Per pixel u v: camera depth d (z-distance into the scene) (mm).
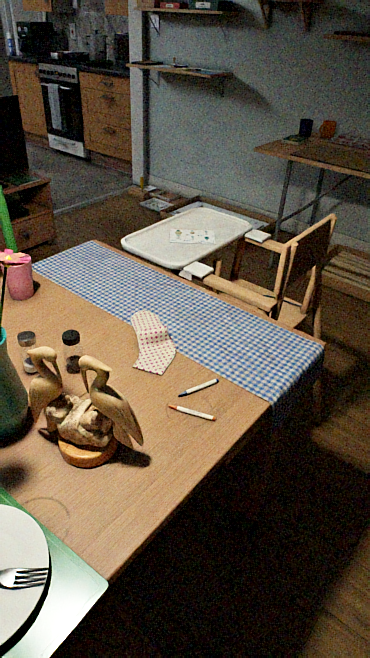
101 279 1191
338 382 2003
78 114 4326
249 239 1487
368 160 2342
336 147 2545
